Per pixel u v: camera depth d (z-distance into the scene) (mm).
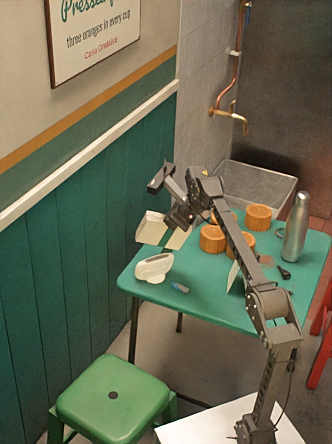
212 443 1592
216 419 1656
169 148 2546
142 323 2697
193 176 1584
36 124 1610
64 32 1585
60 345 2118
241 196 3475
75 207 1924
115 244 2310
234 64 2976
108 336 2524
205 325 2703
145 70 2133
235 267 1813
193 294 1810
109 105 1959
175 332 2659
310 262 1963
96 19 1713
